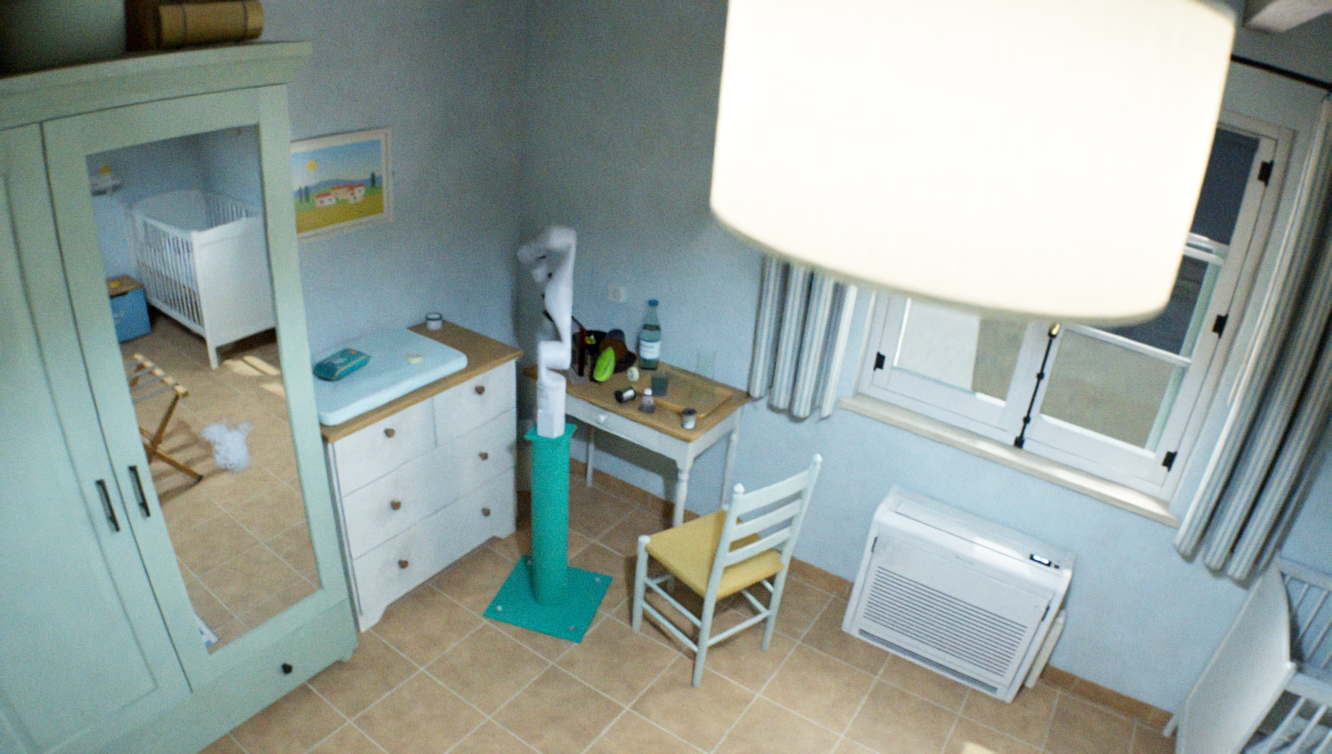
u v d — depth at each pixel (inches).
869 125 17.14
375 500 101.81
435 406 106.28
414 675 102.00
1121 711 100.83
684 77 108.88
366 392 97.79
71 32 52.01
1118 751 94.04
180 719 78.47
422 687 100.24
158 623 73.33
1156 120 15.54
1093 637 100.65
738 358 120.67
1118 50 14.61
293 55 65.94
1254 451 74.75
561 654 108.53
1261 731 70.13
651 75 111.82
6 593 57.49
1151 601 93.88
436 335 120.14
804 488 97.37
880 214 17.74
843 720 100.29
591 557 128.73
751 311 116.43
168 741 77.52
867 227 18.04
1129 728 97.75
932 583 103.69
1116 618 97.71
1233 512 77.71
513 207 134.50
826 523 121.60
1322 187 61.78
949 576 101.75
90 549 64.70
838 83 17.31
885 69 16.43
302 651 92.97
